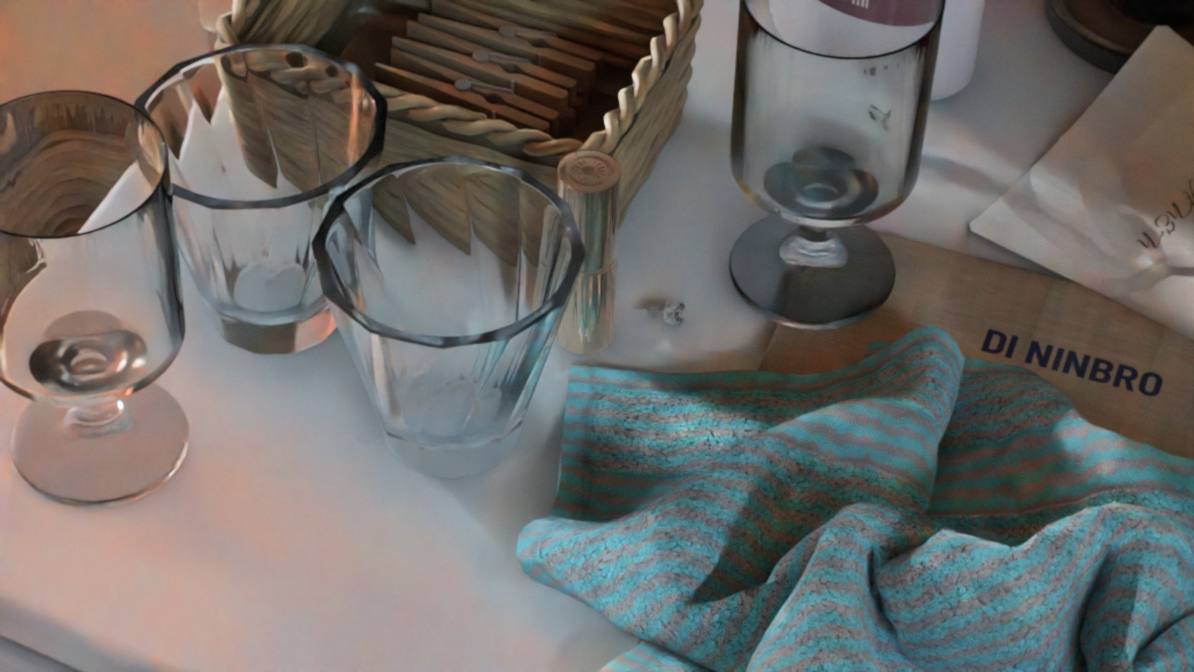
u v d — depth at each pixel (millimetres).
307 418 948
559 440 944
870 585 843
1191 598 847
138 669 878
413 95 968
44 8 1595
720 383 953
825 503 888
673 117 1041
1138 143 1050
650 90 988
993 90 1073
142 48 1579
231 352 968
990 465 914
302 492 925
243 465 932
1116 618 823
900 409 903
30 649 908
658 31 1038
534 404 955
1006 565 816
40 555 903
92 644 882
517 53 1047
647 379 958
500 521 918
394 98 968
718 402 947
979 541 824
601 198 919
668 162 1040
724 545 868
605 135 960
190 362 964
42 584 895
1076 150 1047
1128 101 1059
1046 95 1072
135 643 880
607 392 954
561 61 1040
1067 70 1083
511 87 1033
